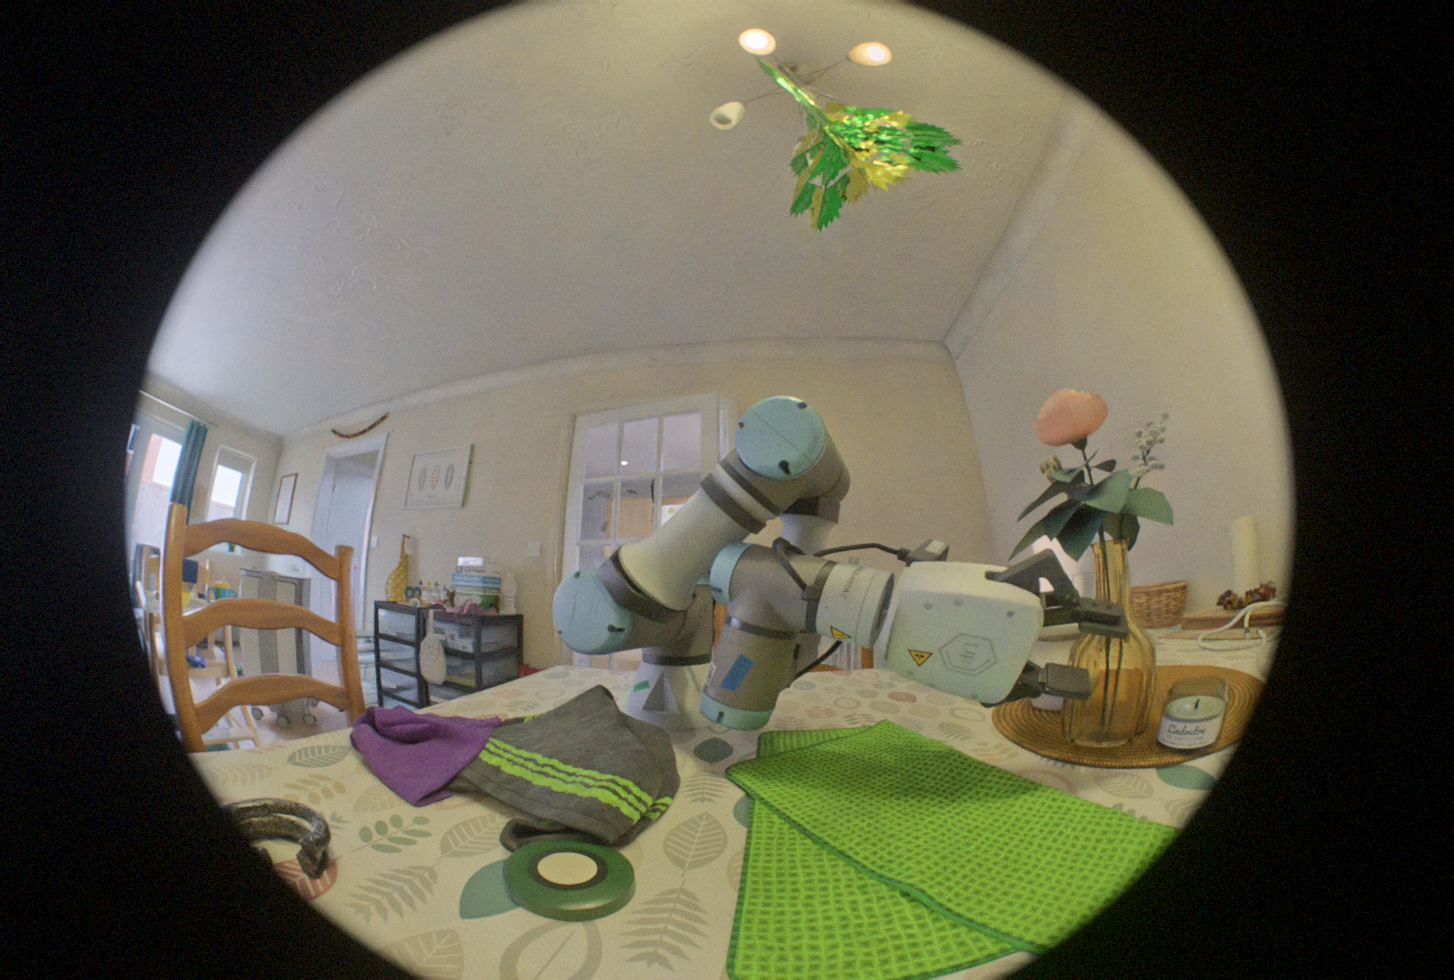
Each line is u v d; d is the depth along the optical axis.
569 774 0.216
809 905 0.116
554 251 1.379
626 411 2.118
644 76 0.612
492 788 0.201
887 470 1.929
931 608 0.228
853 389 2.051
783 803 0.230
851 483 1.939
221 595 0.581
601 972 0.068
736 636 0.306
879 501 1.901
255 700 0.272
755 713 0.293
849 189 0.484
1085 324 0.888
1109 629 0.162
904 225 1.191
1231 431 0.375
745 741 0.381
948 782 0.216
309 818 0.084
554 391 2.296
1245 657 0.163
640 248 1.416
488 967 0.054
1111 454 0.891
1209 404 0.439
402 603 1.833
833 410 2.038
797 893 0.127
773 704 0.305
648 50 0.511
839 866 0.147
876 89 0.601
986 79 0.417
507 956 0.065
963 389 1.965
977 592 0.210
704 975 0.071
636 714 0.441
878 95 0.624
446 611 1.651
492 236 1.224
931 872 0.120
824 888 0.129
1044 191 0.770
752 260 1.498
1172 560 0.619
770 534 1.935
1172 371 0.553
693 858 0.168
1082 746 0.202
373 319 1.549
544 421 2.254
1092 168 0.491
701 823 0.212
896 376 2.038
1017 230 1.029
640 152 0.928
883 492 1.908
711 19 0.400
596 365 2.277
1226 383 0.360
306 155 0.436
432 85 0.439
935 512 1.849
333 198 0.714
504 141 0.777
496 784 0.206
